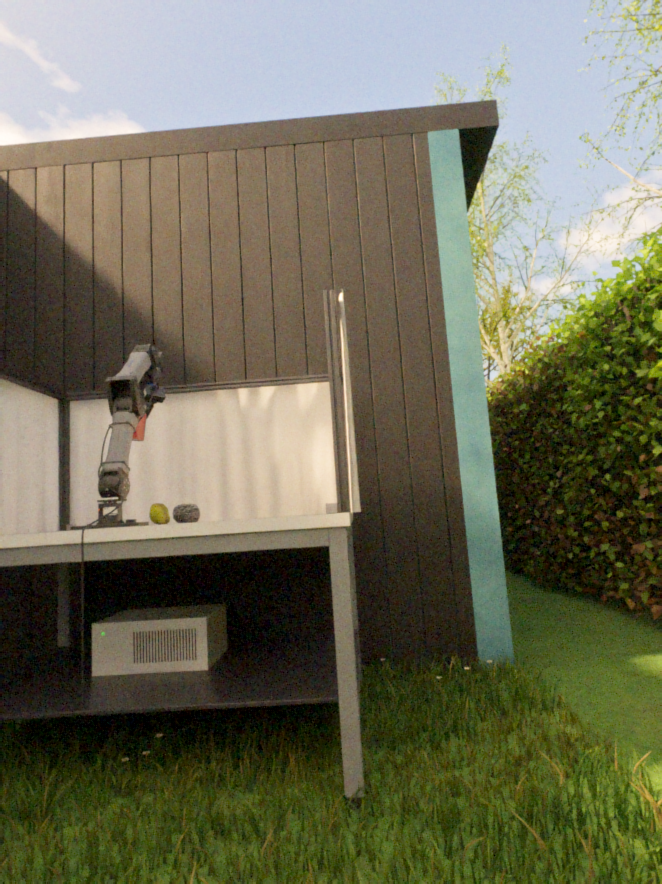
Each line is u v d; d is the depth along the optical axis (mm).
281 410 2379
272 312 2554
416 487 2413
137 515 2348
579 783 1334
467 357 2481
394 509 2405
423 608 2343
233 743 1717
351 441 1437
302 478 2351
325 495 2320
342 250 2579
